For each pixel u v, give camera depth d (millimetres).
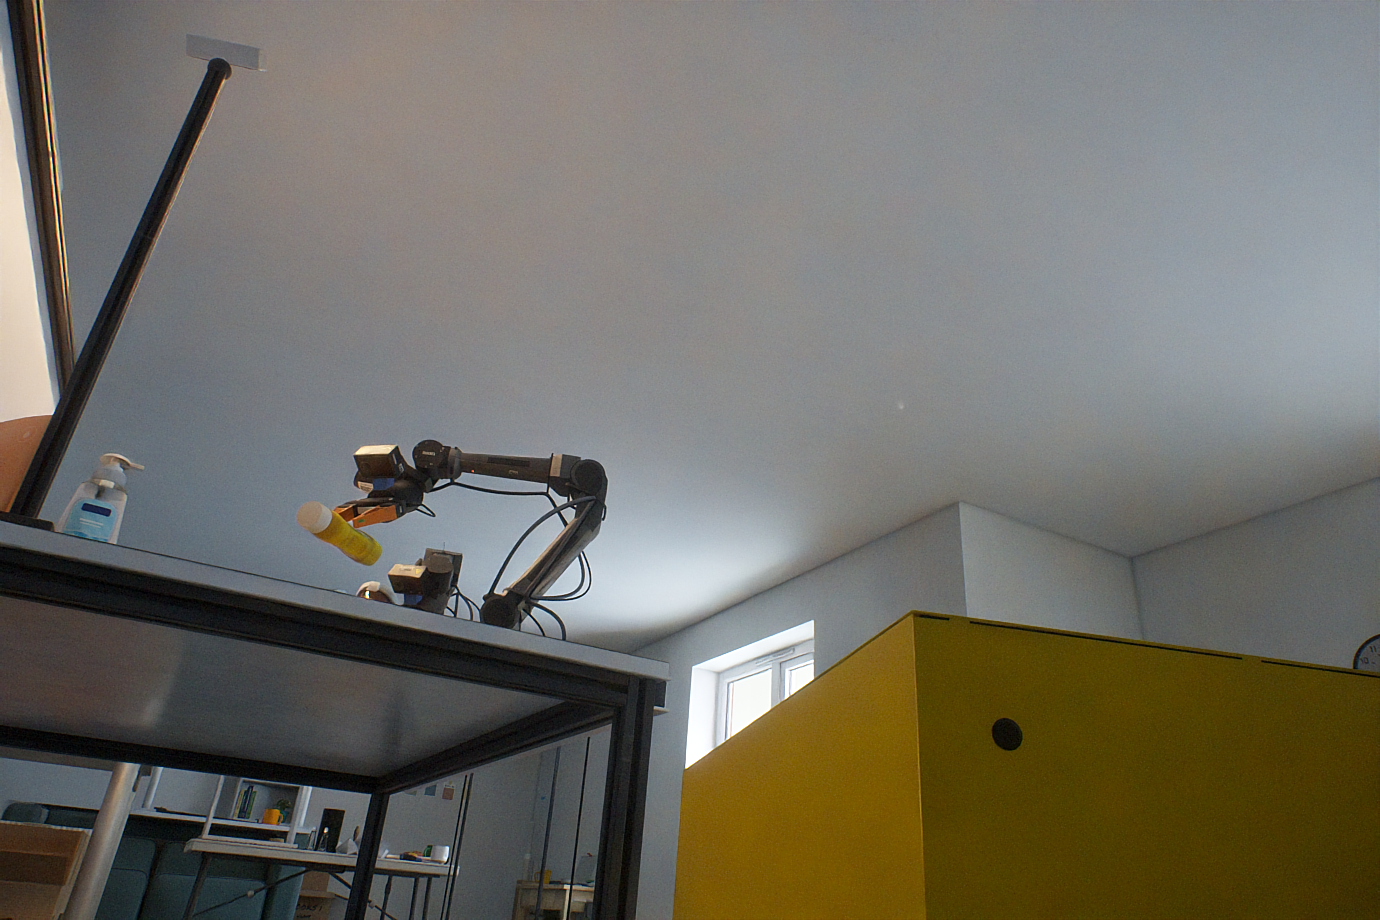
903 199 2534
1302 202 2434
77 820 4774
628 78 2241
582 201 2636
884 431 3685
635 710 1076
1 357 1609
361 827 7207
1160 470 3801
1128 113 2222
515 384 3575
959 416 3538
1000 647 389
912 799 362
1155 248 2631
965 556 4083
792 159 2434
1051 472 3888
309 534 5228
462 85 2298
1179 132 2261
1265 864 368
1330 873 372
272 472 4497
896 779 379
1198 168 2357
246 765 2052
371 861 2098
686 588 5567
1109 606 4417
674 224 2693
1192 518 4181
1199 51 2058
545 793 7751
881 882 378
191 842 3987
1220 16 1979
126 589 880
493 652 1020
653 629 6390
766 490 4256
